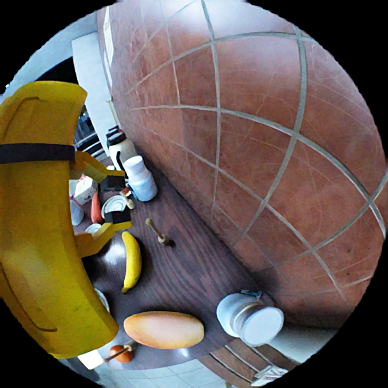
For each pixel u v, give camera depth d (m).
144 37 0.061
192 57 0.063
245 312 0.083
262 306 0.078
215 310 0.151
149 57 0.101
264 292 0.152
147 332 0.097
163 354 0.081
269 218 0.104
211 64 0.058
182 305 0.167
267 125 0.062
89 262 0.217
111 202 0.362
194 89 0.097
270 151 0.073
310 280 0.056
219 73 0.061
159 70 0.113
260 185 0.099
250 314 0.072
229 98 0.074
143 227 0.301
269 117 0.057
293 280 0.083
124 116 0.631
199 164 0.182
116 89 0.465
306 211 0.060
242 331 0.057
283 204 0.081
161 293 0.188
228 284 0.184
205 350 0.085
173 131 0.196
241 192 0.129
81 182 0.418
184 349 0.091
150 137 0.341
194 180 0.227
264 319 0.056
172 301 0.175
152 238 0.277
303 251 0.068
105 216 0.080
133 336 0.092
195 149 0.169
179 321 0.119
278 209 0.089
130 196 0.386
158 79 0.131
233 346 0.196
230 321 0.088
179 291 0.189
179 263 0.230
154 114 0.224
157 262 0.236
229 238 0.211
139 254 0.226
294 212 0.072
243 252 0.184
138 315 0.131
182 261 0.233
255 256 0.153
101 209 0.364
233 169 0.123
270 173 0.082
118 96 0.507
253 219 0.129
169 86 0.125
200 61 0.062
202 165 0.176
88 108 1.014
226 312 0.105
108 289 0.189
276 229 0.099
